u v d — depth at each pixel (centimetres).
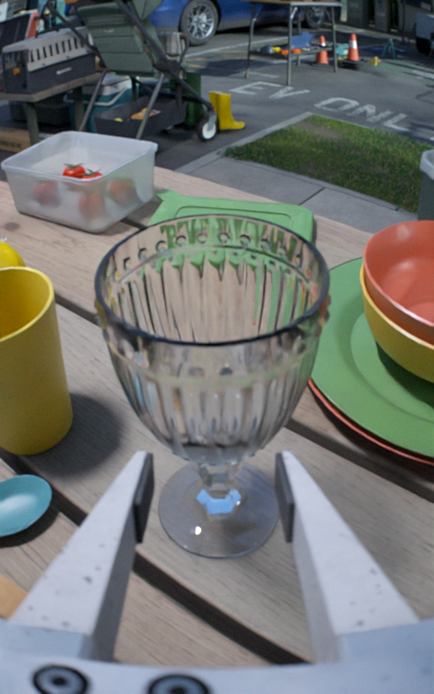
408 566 26.8
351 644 7.5
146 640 23.8
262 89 374.1
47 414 31.1
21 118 333.0
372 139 287.6
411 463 32.1
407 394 35.1
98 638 8.4
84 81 244.6
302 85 389.1
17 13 682.2
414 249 39.6
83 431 34.3
